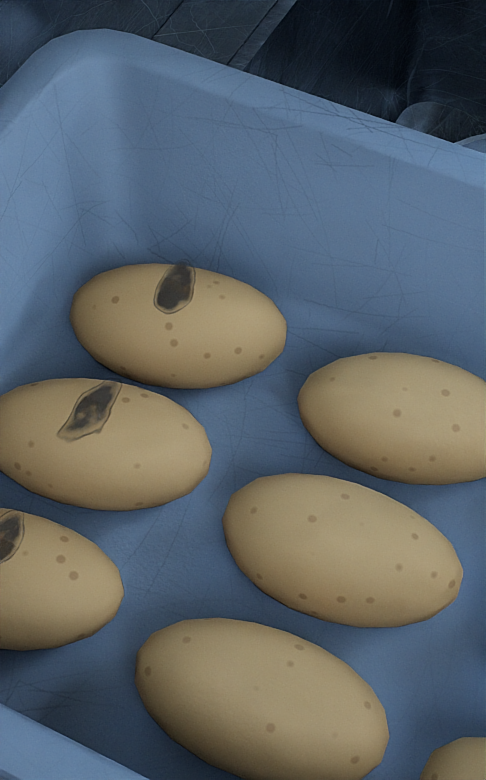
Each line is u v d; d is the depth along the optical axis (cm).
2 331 76.0
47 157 75.3
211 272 75.2
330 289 78.3
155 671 61.1
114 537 71.0
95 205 80.7
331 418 70.1
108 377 77.3
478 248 71.8
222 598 68.9
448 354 77.2
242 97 73.2
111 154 78.9
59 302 80.0
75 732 64.6
